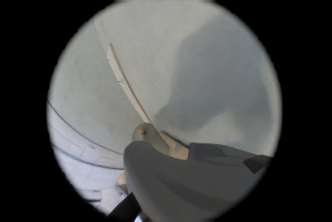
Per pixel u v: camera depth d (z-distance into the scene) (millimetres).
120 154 575
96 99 293
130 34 63
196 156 68
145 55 92
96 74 234
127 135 620
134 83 208
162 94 149
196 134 168
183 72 79
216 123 95
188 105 118
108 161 498
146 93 200
